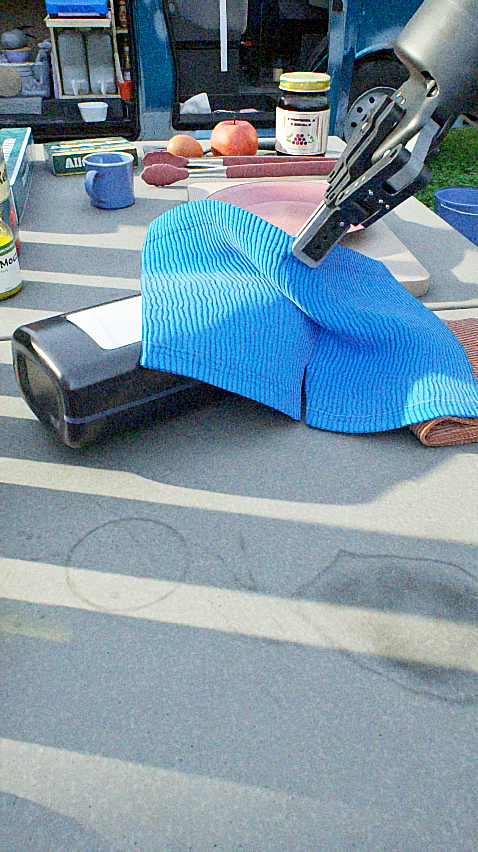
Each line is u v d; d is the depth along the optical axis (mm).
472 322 556
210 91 3711
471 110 359
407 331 468
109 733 273
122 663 299
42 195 872
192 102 3561
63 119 3497
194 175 910
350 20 2843
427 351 474
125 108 3535
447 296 628
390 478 408
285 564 349
